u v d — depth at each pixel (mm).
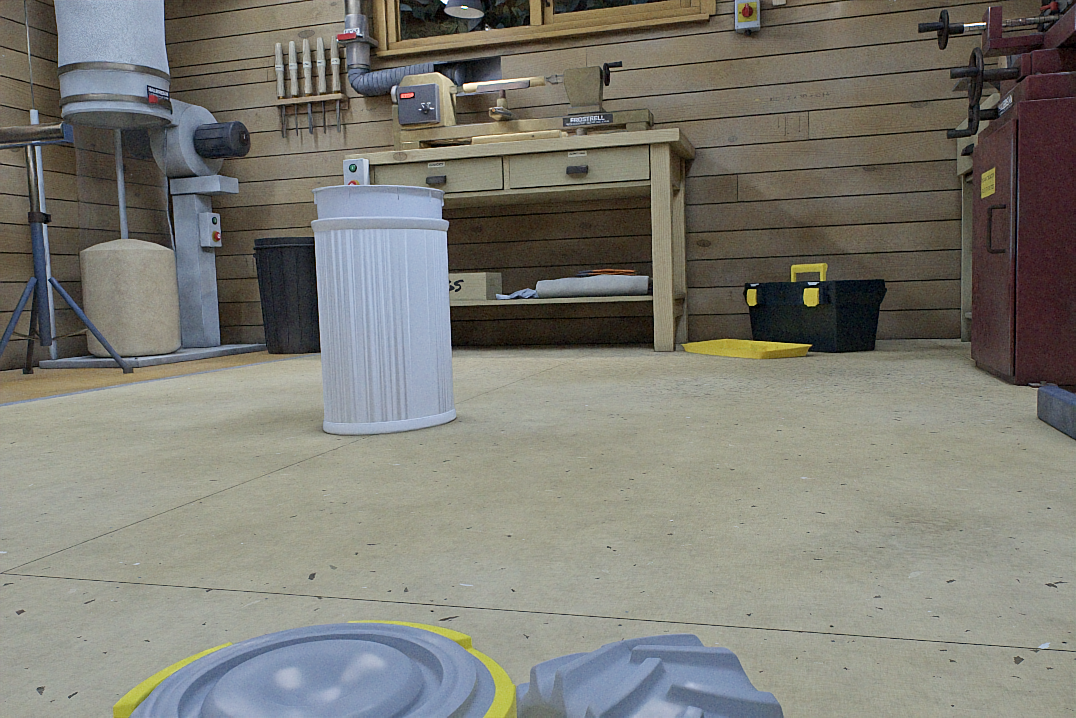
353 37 3837
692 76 3638
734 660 302
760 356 2852
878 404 1765
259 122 4206
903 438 1391
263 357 3704
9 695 585
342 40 3889
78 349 3816
